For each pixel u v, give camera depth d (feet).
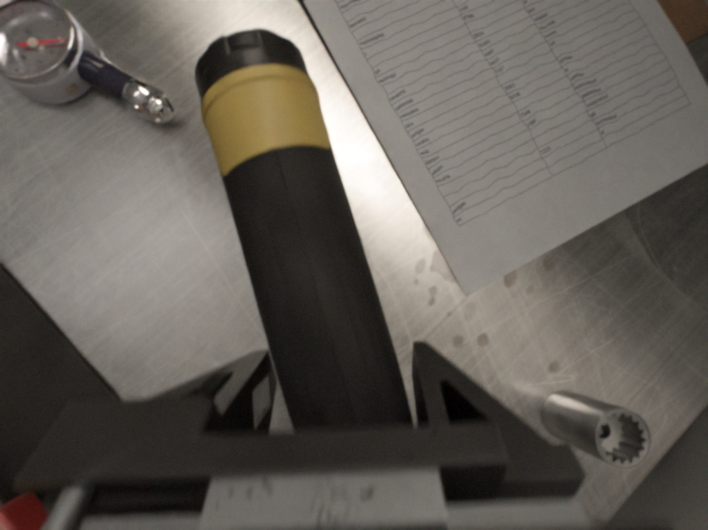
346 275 0.354
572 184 0.830
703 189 0.853
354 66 0.823
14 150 0.769
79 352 0.730
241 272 0.768
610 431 0.667
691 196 0.849
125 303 0.746
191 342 0.745
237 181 0.366
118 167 0.778
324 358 0.336
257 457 0.217
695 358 0.805
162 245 0.764
